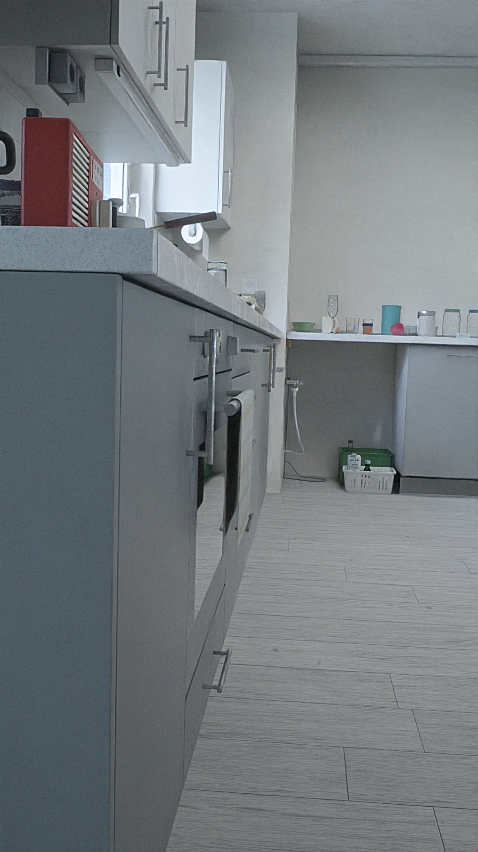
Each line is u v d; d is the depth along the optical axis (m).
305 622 2.306
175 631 1.054
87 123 2.291
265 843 1.261
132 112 2.068
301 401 4.967
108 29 1.675
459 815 1.354
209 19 4.158
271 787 1.426
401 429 4.471
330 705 1.768
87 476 0.673
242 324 1.963
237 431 1.504
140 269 0.652
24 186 0.684
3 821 0.711
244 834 1.283
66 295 0.659
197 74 3.706
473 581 2.780
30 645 0.692
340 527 3.571
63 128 0.679
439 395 4.306
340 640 2.171
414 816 1.348
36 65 1.704
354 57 4.687
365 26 4.270
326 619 2.338
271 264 4.259
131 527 0.749
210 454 1.087
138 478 0.772
